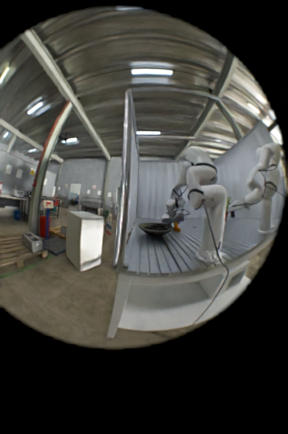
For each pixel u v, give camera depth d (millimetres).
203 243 219
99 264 1153
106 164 7244
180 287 393
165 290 417
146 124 3901
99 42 764
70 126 4131
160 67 1368
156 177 1428
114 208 6237
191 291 286
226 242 216
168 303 255
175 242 411
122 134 4867
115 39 697
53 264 871
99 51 1090
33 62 841
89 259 1016
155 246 397
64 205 7080
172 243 405
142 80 1870
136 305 306
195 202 272
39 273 583
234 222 412
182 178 549
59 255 1149
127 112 393
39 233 1688
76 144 5750
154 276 190
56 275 678
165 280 179
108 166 7015
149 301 329
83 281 712
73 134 4908
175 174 1342
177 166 1369
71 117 3710
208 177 283
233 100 976
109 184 6766
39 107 2785
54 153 7108
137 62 1312
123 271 223
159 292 411
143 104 2880
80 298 435
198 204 263
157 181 1403
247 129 1428
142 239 507
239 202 253
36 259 813
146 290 470
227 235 276
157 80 1760
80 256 935
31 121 3488
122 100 2753
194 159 395
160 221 1084
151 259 280
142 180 1486
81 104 3012
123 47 966
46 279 542
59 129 2216
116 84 2078
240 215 451
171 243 414
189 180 334
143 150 6079
